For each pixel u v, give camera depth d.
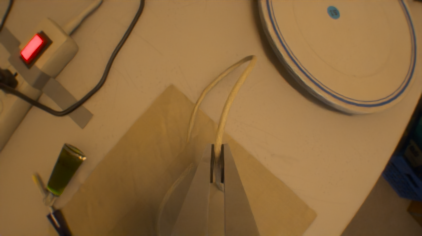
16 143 0.258
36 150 0.260
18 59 0.235
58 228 0.239
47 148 0.262
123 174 0.269
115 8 0.287
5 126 0.235
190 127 0.276
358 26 0.303
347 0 0.306
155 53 0.287
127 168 0.270
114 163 0.269
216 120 0.286
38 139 0.262
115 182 0.267
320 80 0.276
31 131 0.262
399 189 1.042
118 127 0.274
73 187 0.262
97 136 0.271
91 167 0.266
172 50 0.289
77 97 0.272
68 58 0.266
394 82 0.291
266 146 0.289
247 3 0.305
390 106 0.278
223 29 0.298
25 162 0.257
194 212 0.124
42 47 0.236
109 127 0.273
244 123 0.289
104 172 0.267
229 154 0.178
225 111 0.181
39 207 0.254
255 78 0.296
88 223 0.258
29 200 0.253
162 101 0.281
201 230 0.113
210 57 0.293
